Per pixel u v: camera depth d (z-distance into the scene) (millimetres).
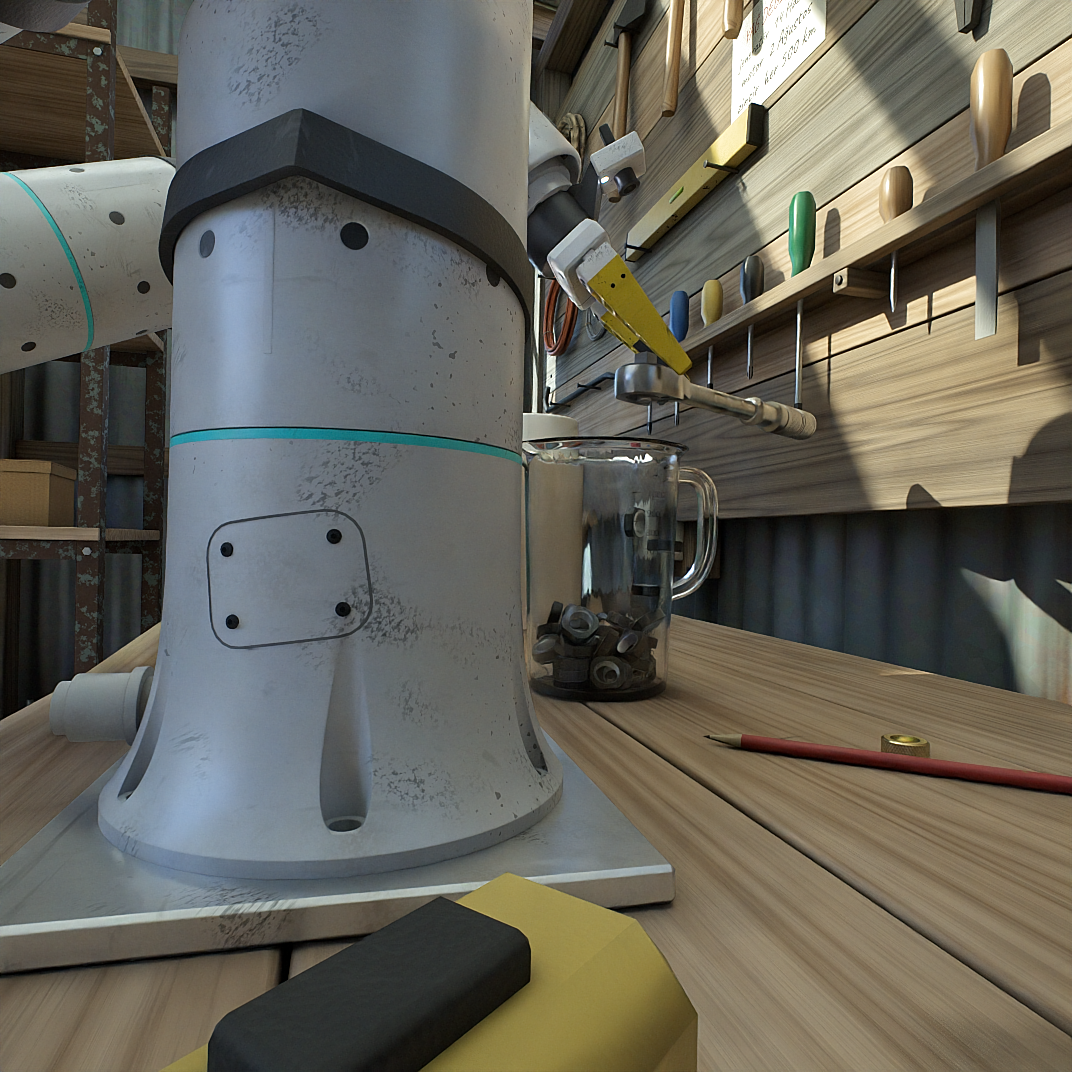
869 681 557
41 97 1383
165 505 1776
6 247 384
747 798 290
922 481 653
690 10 1119
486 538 234
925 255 651
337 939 183
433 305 218
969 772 316
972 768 316
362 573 209
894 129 696
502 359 241
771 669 602
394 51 211
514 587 254
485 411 233
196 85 220
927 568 763
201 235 218
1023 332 560
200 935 172
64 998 156
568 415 1677
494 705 233
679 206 1089
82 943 166
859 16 748
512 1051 54
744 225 954
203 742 206
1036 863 235
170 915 171
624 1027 62
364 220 209
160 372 1636
